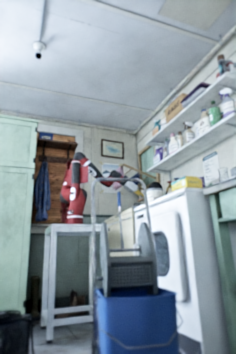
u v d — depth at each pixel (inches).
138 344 35.93
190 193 57.36
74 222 87.44
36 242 118.69
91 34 87.63
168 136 114.40
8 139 110.41
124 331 36.40
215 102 89.74
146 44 92.55
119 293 49.76
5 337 43.23
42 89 114.93
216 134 83.30
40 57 90.10
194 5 78.32
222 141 88.53
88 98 122.41
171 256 57.88
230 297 49.96
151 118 139.51
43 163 129.31
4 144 109.19
